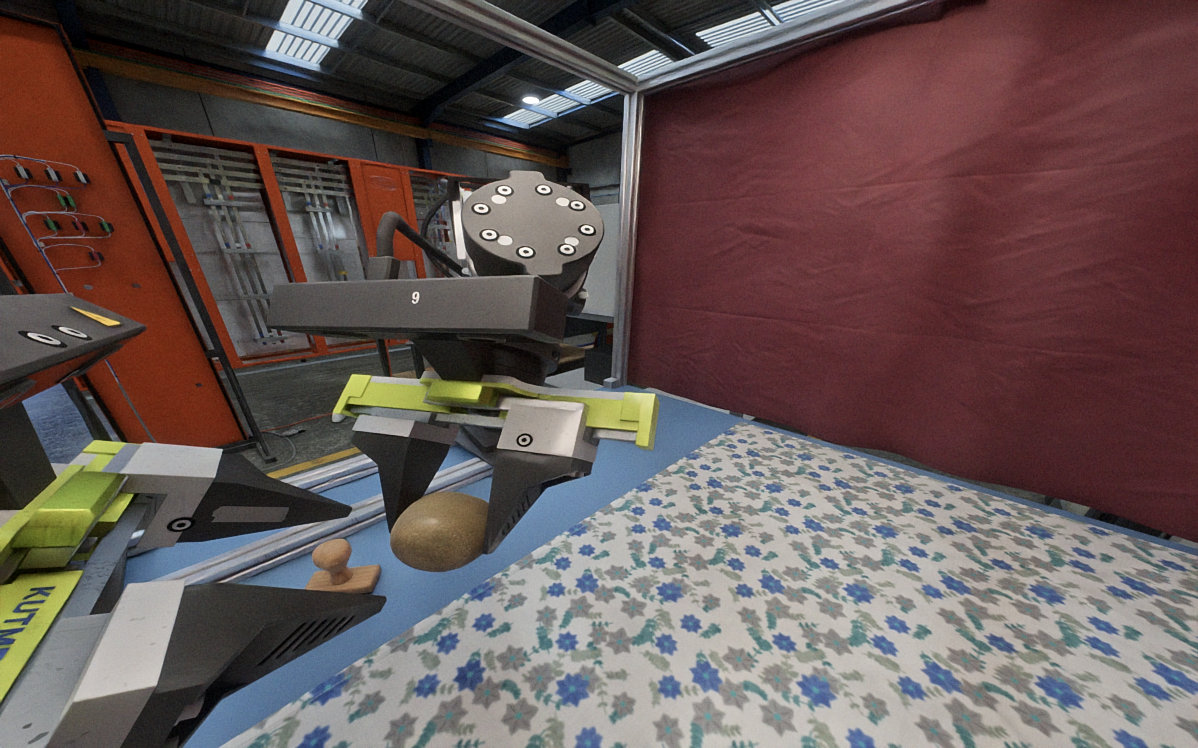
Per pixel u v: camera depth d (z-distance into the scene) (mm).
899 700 296
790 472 606
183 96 6552
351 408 238
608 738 271
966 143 487
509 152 10441
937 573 415
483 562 426
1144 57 396
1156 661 326
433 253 245
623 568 418
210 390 1773
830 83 561
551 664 320
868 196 577
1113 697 299
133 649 84
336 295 155
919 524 490
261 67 6989
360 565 421
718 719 283
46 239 1338
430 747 266
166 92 6414
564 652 330
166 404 1685
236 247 3026
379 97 8316
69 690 80
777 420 785
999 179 485
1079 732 277
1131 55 401
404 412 220
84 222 1369
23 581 102
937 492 557
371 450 205
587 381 2405
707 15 5786
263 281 3207
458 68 7429
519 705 291
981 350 548
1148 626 357
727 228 734
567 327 2901
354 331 154
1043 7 421
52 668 83
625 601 379
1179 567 425
